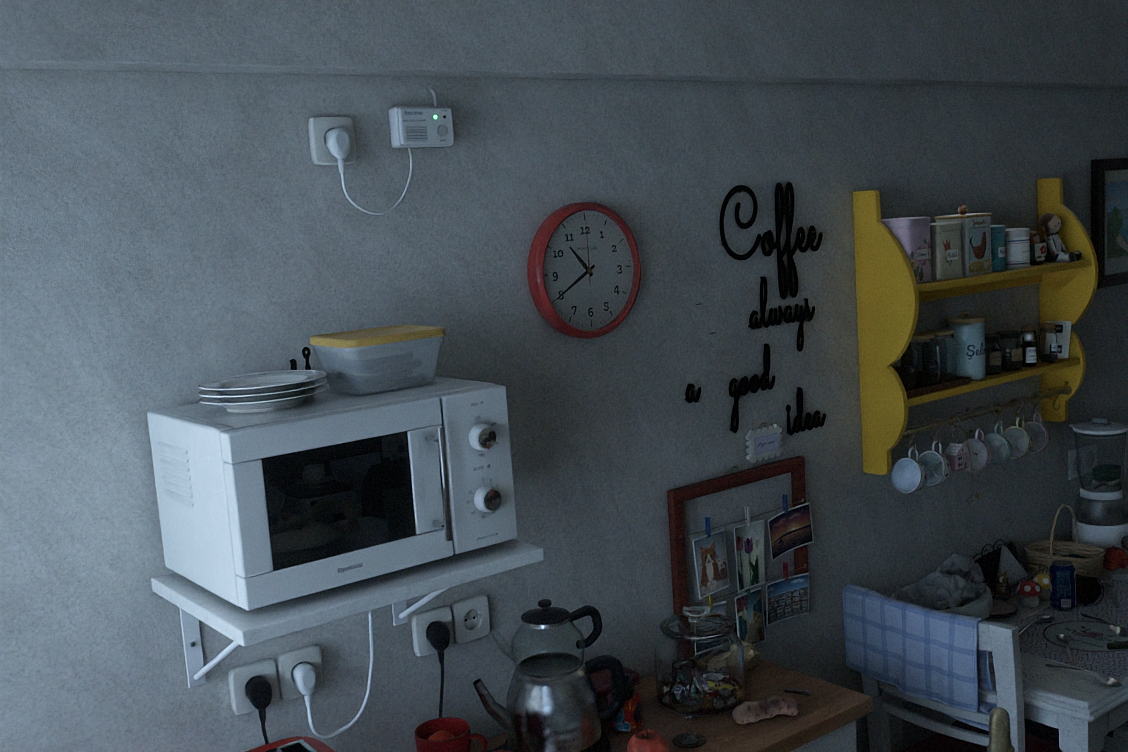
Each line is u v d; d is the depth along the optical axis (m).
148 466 1.865
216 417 1.715
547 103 2.297
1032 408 3.419
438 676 2.223
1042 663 2.727
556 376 2.351
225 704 1.968
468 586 2.252
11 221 1.722
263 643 2.003
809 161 2.769
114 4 1.715
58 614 1.795
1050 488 3.505
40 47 1.657
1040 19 3.180
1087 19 3.324
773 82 2.671
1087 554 3.342
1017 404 3.209
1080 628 2.921
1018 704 2.536
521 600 2.331
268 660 1.997
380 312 2.101
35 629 1.776
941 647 2.608
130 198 1.823
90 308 1.797
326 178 2.022
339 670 2.094
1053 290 3.364
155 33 1.753
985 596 2.918
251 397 1.725
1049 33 3.211
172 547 1.820
